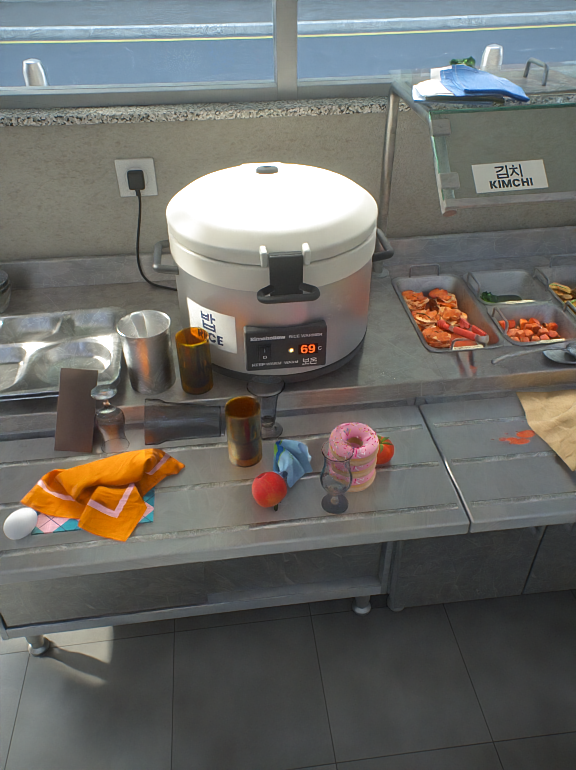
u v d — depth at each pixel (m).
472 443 1.261
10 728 1.667
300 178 1.287
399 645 1.833
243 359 1.265
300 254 1.101
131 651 1.824
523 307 1.562
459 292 1.659
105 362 1.366
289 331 1.206
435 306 1.667
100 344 1.376
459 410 1.341
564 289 1.678
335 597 1.788
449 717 1.679
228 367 1.292
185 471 1.205
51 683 1.756
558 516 1.126
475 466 1.212
